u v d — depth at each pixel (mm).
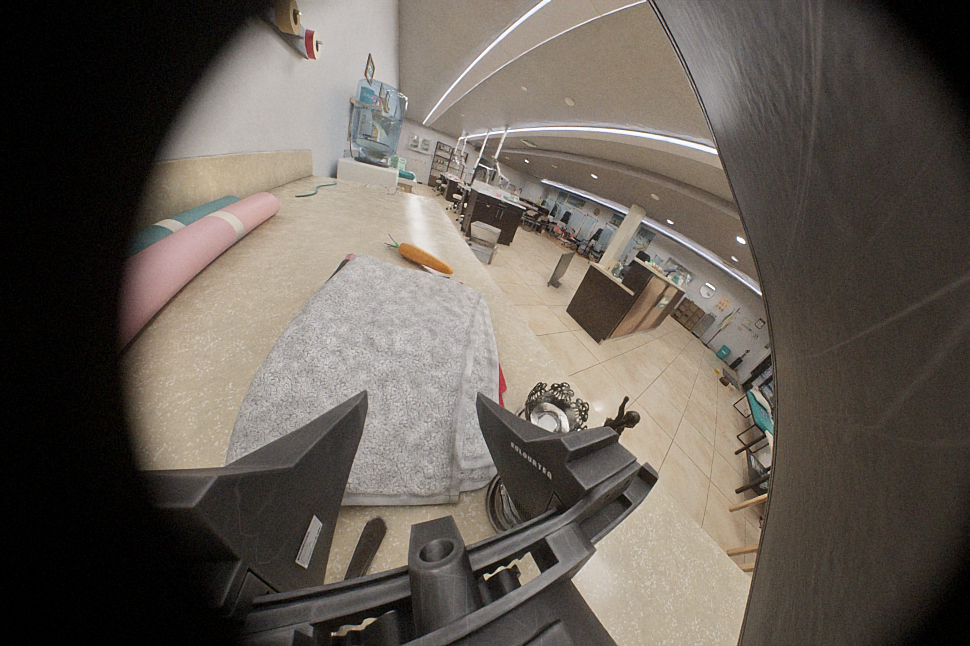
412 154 5110
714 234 2803
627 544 128
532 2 462
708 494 1211
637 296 1964
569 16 504
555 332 2055
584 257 7446
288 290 122
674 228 4181
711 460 1567
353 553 51
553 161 3909
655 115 1195
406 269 165
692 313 6442
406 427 97
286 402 54
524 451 69
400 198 569
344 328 95
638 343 2974
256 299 92
